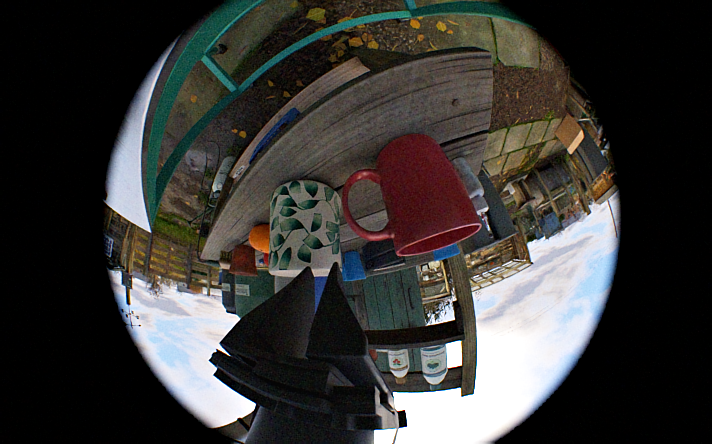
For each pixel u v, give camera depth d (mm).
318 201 149
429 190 96
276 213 139
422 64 61
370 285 1252
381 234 115
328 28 208
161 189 109
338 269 101
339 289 71
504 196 2119
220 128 563
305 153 128
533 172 1332
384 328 1042
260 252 405
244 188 149
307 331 77
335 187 185
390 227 117
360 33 316
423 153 109
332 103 89
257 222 231
